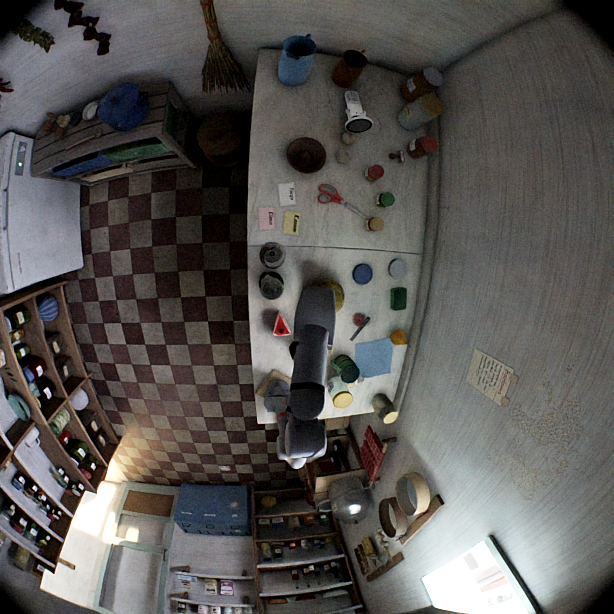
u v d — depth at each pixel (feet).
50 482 3.192
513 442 1.544
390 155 2.486
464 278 2.389
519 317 1.653
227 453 7.436
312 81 2.056
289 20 1.296
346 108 2.248
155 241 4.842
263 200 2.533
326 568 5.286
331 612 3.389
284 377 3.321
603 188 0.605
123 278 4.953
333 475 4.757
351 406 3.801
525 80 0.823
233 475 7.946
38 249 2.786
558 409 1.133
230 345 6.055
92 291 4.856
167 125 2.831
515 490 1.331
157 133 2.422
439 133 2.319
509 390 1.718
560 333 1.206
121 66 1.408
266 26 1.382
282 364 3.297
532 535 0.885
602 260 0.770
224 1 0.872
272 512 7.902
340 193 2.638
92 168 2.994
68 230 3.678
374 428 4.778
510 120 1.242
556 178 1.017
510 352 1.751
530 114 0.992
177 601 3.316
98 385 5.760
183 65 1.880
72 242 3.898
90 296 4.883
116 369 5.706
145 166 3.818
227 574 4.963
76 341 5.170
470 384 2.275
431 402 2.977
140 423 6.473
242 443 7.346
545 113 0.834
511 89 1.035
